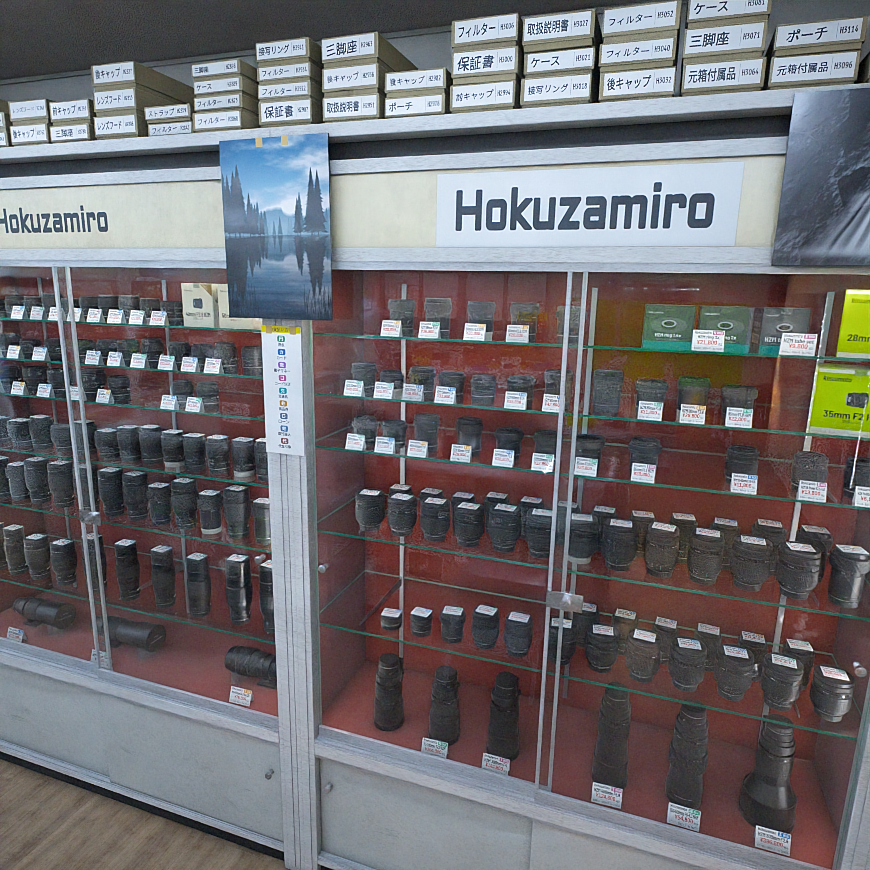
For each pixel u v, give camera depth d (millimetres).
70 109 1661
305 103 1433
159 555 1998
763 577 1398
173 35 1828
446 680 1777
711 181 1200
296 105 1440
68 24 1766
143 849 2017
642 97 1212
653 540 1460
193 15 1690
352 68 1389
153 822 2119
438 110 1344
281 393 1606
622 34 1197
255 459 1792
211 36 1829
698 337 1321
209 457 1837
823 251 1133
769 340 1313
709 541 1415
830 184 1109
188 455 1863
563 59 1244
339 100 1411
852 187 1099
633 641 1529
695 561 1439
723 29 1142
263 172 1471
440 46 1748
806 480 1332
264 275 1526
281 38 1833
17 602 2385
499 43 1275
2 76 2224
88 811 2158
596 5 1582
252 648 2078
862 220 1104
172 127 1572
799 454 1346
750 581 1408
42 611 2322
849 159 1093
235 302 1569
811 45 1100
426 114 1355
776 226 1153
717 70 1154
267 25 1745
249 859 1990
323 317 1496
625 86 1214
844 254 1123
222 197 1521
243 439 1827
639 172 1239
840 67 1097
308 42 1399
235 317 1578
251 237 1516
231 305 1575
